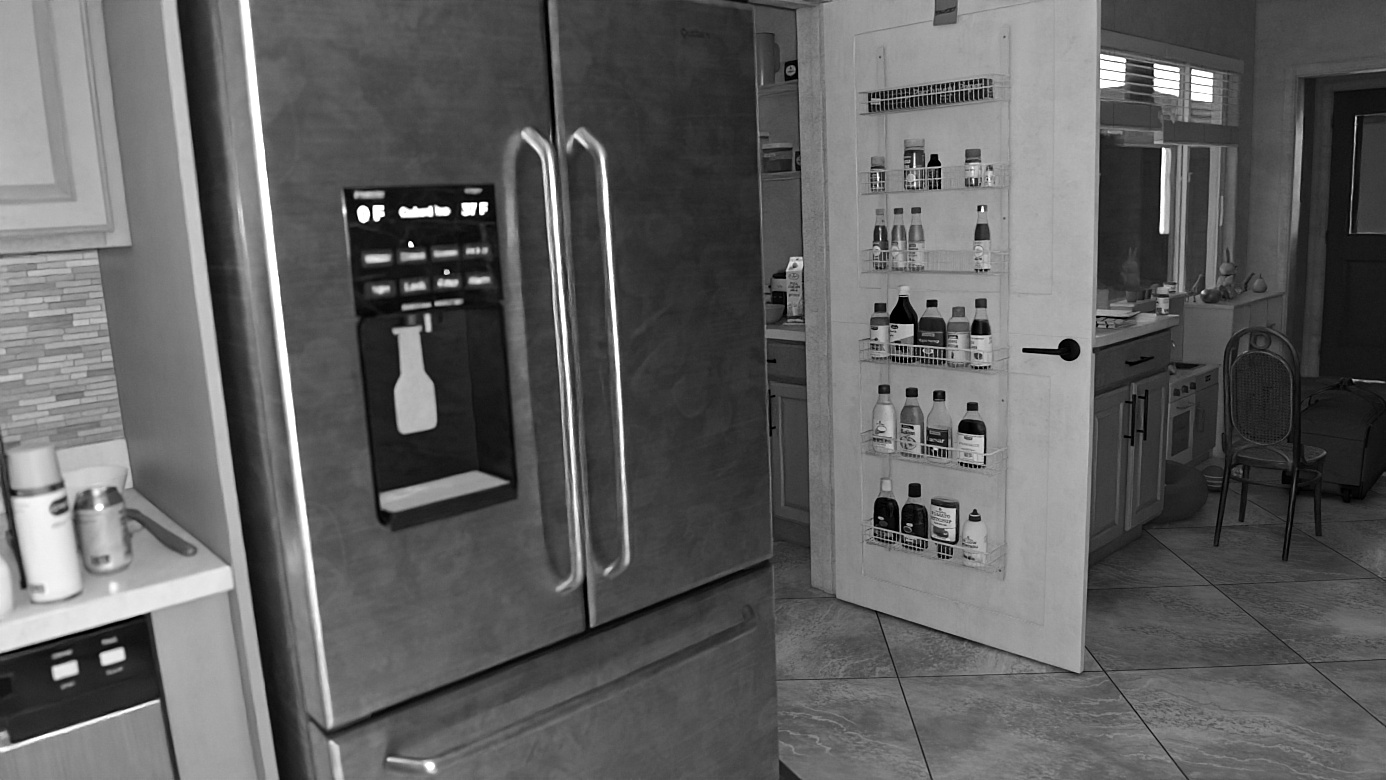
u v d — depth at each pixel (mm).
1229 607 3183
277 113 1193
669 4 1591
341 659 1323
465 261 1389
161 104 1319
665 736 1758
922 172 2838
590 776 1647
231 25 1179
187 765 1423
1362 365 6620
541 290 1482
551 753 1586
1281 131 5661
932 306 2863
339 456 1294
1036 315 2715
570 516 1493
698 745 1818
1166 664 2826
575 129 1493
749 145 1747
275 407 1263
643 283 1615
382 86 1280
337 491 1297
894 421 3042
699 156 1669
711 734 1839
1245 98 5660
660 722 1745
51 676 1268
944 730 2547
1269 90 5674
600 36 1506
